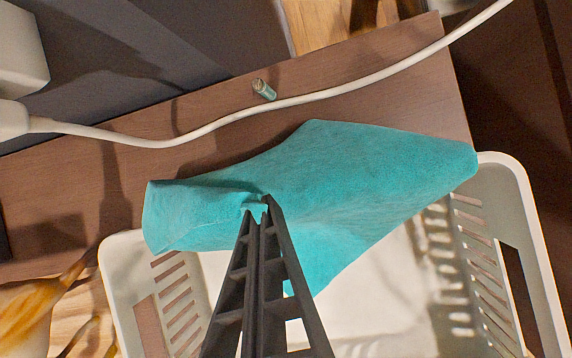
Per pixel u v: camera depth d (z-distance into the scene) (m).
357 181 0.142
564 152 0.259
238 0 0.372
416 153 0.139
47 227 0.309
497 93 0.339
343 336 0.240
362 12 0.929
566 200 0.272
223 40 0.268
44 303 0.199
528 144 0.306
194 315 0.274
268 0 0.686
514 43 0.288
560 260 0.302
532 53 0.267
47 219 0.308
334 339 0.242
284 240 0.102
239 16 0.355
